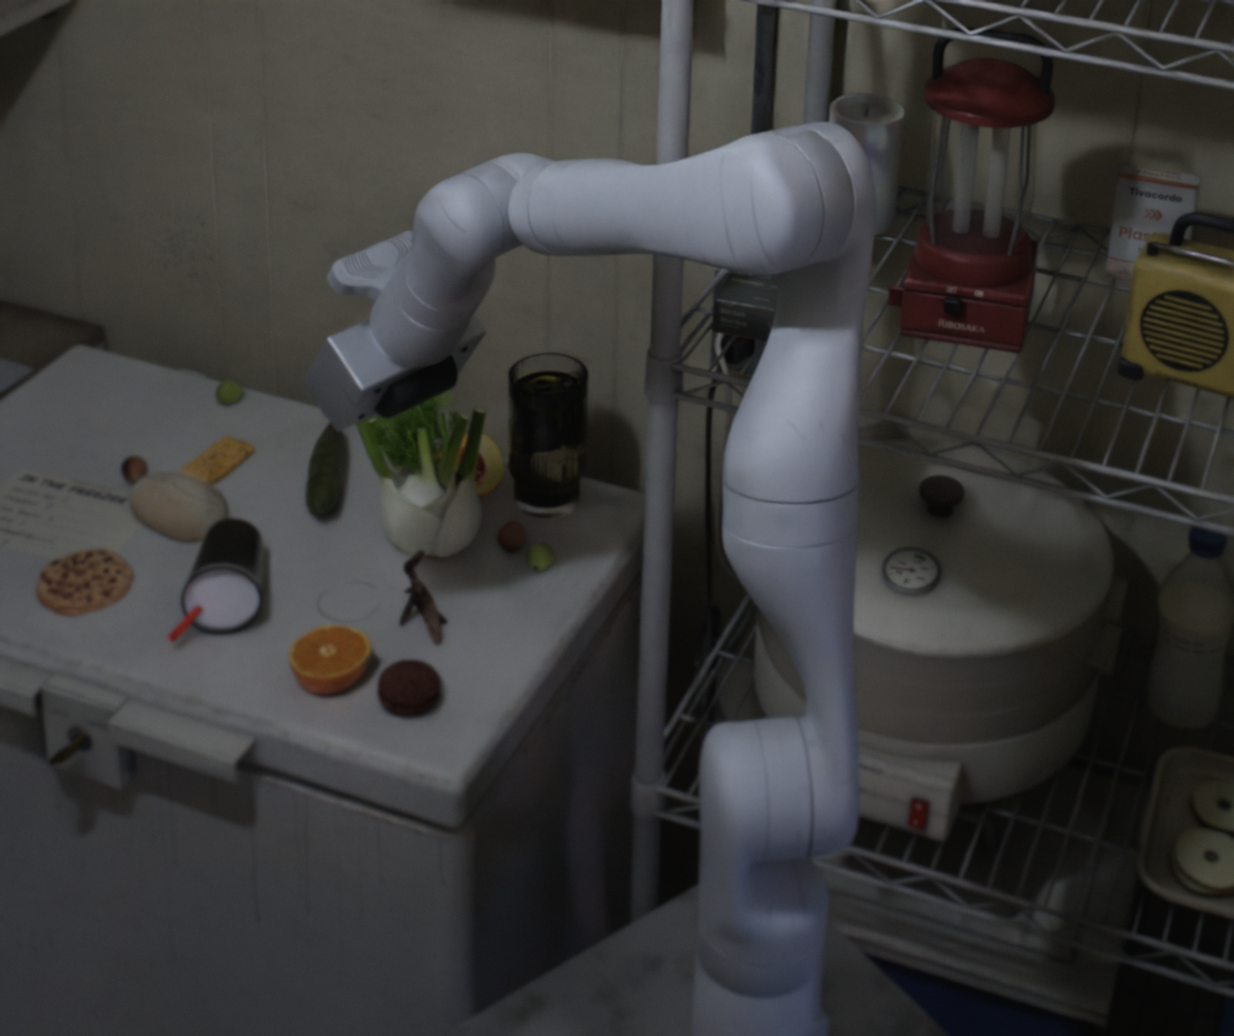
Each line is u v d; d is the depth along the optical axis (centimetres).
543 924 197.6
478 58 213.0
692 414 218.6
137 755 185.0
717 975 142.5
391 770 173.9
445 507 197.0
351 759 175.1
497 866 183.0
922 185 199.7
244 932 188.1
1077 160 193.1
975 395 205.6
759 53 198.8
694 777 235.7
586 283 217.7
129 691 182.0
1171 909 172.1
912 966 185.6
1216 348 163.0
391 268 167.0
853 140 134.9
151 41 227.5
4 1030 206.1
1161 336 164.6
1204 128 187.6
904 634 174.8
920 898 175.8
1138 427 200.3
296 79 222.2
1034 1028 185.2
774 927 139.8
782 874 143.5
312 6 218.2
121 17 227.8
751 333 170.0
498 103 214.0
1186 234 179.8
